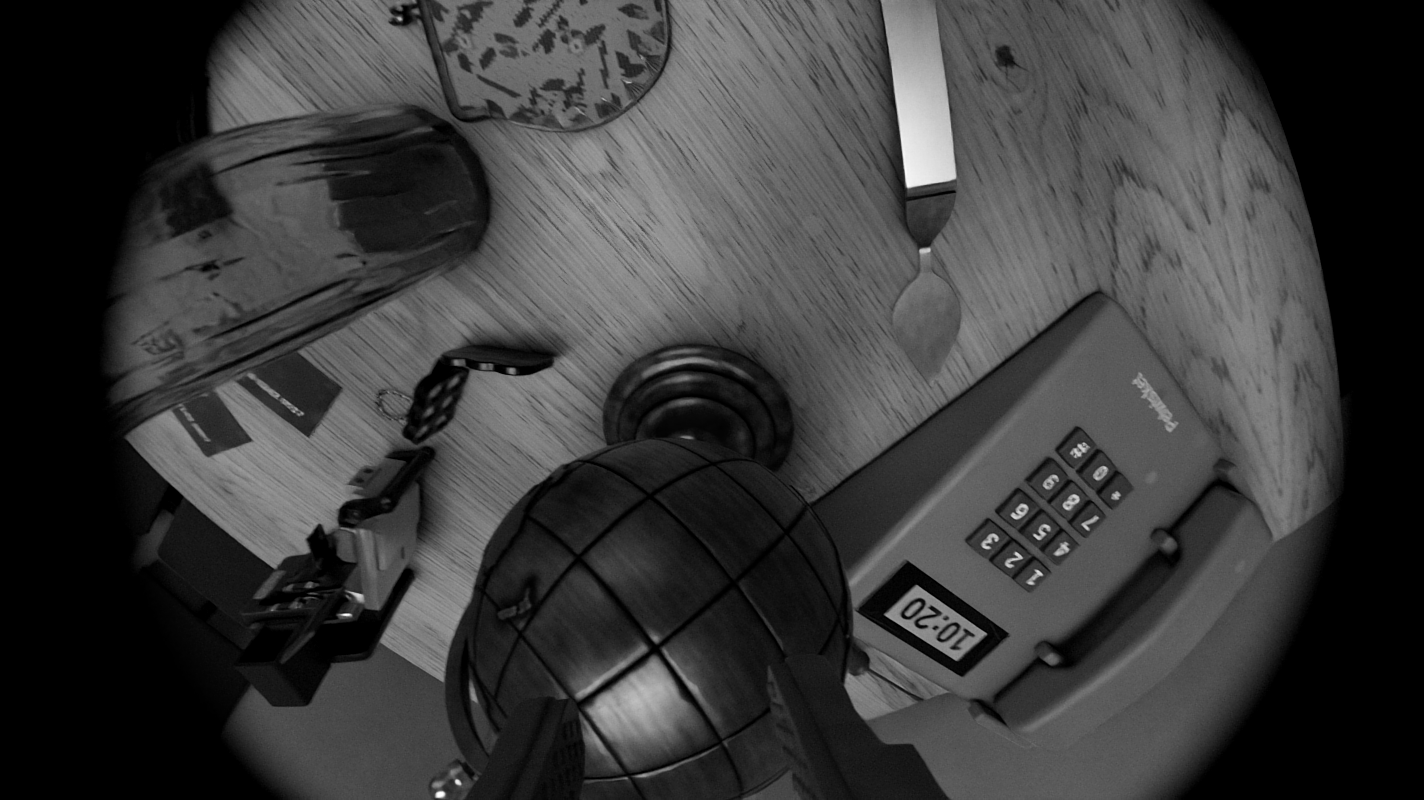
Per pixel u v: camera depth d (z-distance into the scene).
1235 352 0.253
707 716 0.125
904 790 0.059
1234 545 0.239
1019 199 0.225
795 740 0.078
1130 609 0.285
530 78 0.204
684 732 0.123
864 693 0.411
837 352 0.266
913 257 0.240
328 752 1.389
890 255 0.241
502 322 0.267
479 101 0.210
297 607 0.280
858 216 0.233
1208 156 0.208
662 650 0.125
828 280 0.248
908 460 0.270
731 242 0.242
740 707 0.127
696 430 0.261
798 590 0.144
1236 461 0.286
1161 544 0.261
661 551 0.136
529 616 0.133
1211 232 0.224
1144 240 0.229
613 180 0.231
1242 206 0.217
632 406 0.269
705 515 0.145
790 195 0.230
